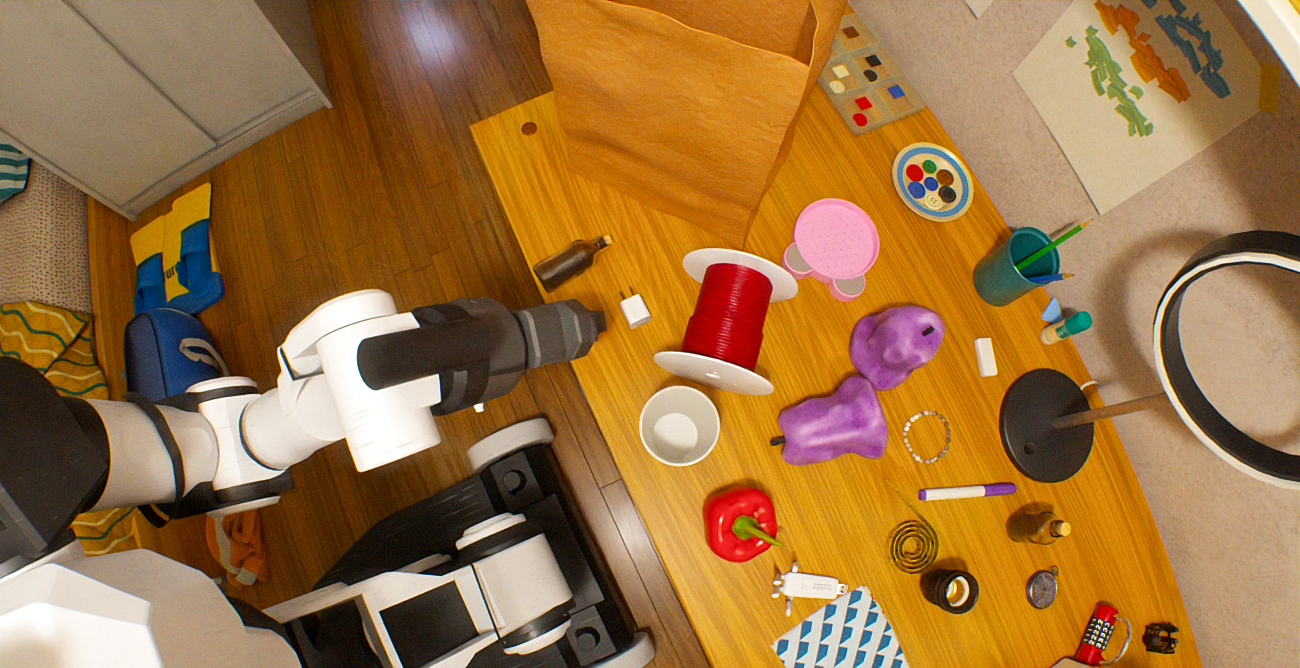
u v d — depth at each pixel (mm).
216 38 1308
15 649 199
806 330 727
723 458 692
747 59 432
